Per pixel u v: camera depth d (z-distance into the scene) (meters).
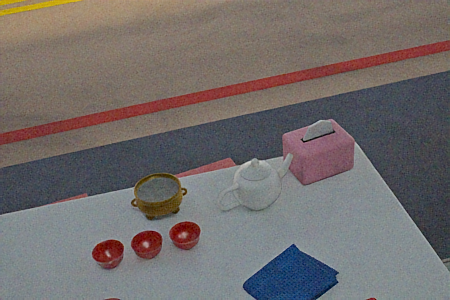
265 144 2.660
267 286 1.044
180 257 1.138
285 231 1.171
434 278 1.041
